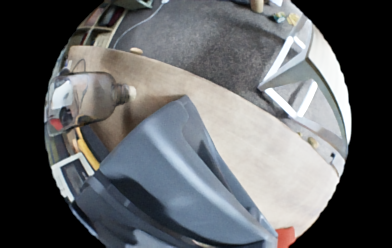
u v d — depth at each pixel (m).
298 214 0.079
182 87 0.099
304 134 0.640
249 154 0.091
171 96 0.103
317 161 0.069
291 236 0.056
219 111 0.093
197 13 0.709
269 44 0.614
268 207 0.092
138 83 0.112
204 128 0.079
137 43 0.921
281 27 0.532
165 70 0.100
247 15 0.599
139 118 0.118
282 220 0.088
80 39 0.687
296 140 0.076
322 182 0.065
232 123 0.092
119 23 0.955
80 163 0.180
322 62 0.074
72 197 0.092
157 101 0.108
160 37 0.842
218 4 0.637
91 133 0.141
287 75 0.196
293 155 0.079
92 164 0.138
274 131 0.082
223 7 0.634
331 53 0.051
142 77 0.109
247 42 0.664
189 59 0.811
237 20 0.638
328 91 0.091
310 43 0.079
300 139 0.075
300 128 0.648
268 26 0.572
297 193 0.080
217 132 0.096
